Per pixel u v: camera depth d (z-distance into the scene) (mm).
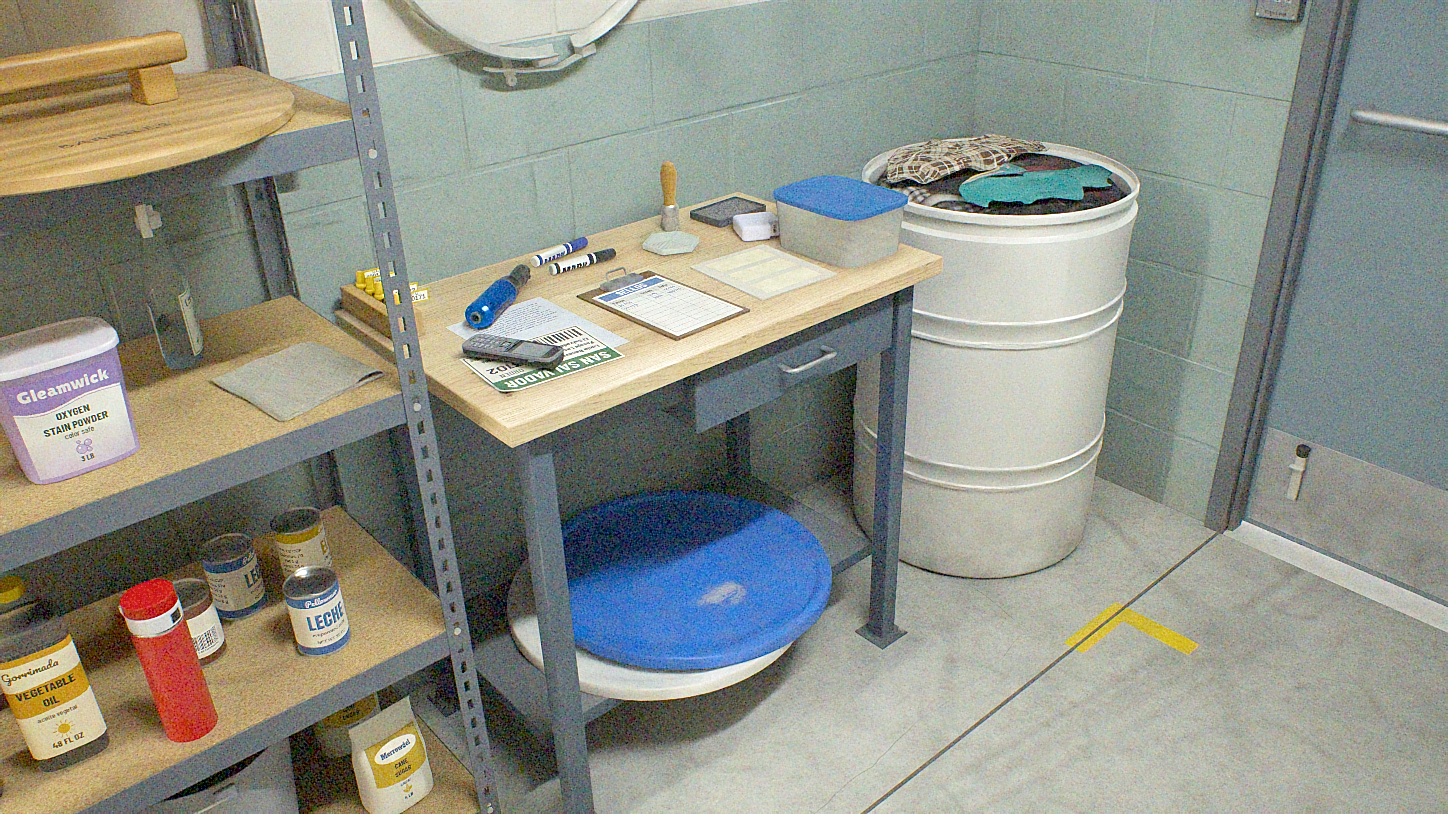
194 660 1447
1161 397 2701
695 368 1679
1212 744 2090
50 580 1712
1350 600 2450
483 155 1960
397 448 1956
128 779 1417
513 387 1584
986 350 2273
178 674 1426
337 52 1730
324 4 1693
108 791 1400
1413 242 2207
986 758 2078
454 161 1927
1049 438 2383
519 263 2024
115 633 1676
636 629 2035
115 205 1165
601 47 2044
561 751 1848
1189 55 2368
